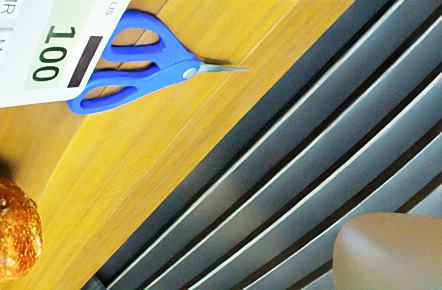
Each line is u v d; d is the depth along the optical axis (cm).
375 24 52.6
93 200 37.8
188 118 38.2
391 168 55.1
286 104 62.1
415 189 53.9
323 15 40.4
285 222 64.9
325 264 61.8
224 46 30.2
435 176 52.1
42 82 15.4
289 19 34.8
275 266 65.3
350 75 56.8
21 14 11.6
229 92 40.5
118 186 39.9
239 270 70.6
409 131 53.7
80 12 13.7
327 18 42.3
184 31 24.1
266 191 65.7
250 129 65.7
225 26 27.4
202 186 71.6
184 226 74.9
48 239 37.1
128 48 20.8
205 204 71.9
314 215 62.4
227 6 25.1
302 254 63.9
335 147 59.3
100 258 64.3
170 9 20.9
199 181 71.8
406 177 54.4
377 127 55.3
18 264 18.1
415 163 53.5
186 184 73.2
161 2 19.8
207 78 33.2
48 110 20.3
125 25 18.0
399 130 54.3
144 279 82.5
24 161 22.4
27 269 19.0
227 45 30.4
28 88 15.0
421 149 51.8
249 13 28.2
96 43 15.9
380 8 52.9
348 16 55.4
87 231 45.1
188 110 36.4
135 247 82.1
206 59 29.9
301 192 62.6
